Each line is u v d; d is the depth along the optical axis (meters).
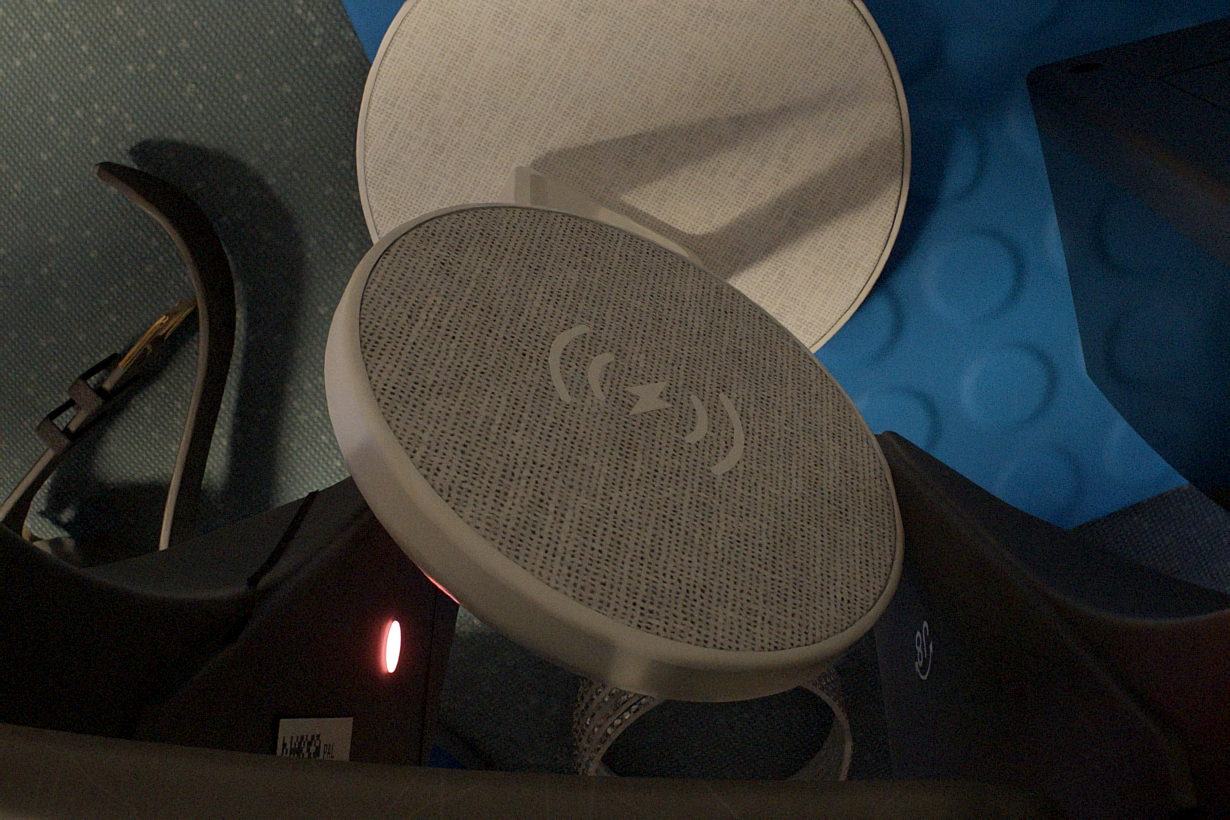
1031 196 0.236
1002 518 0.107
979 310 0.246
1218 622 0.059
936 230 0.239
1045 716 0.083
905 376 0.252
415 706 0.127
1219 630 0.058
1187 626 0.062
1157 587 0.086
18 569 0.051
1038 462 0.259
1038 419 0.255
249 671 0.078
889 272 0.243
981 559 0.100
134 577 0.080
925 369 0.251
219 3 0.225
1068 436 0.257
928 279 0.243
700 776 0.298
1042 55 0.225
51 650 0.054
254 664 0.079
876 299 0.245
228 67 0.230
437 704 0.138
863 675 0.286
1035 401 0.254
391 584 0.115
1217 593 0.083
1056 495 0.263
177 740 0.067
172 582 0.079
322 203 0.241
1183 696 0.062
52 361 0.255
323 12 0.226
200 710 0.070
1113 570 0.091
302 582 0.088
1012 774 0.090
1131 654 0.070
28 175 0.238
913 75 0.227
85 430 0.243
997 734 0.094
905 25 0.224
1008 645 0.092
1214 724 0.058
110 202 0.241
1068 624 0.081
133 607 0.063
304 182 0.240
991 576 0.097
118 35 0.227
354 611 0.103
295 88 0.232
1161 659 0.066
